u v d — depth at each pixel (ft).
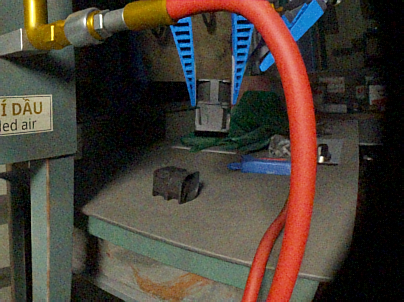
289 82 0.361
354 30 10.605
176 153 2.329
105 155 2.484
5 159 1.120
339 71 5.249
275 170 1.385
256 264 0.624
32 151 1.174
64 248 1.261
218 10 0.487
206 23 3.249
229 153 2.095
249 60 1.089
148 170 1.916
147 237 1.120
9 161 1.127
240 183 1.388
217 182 1.479
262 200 1.098
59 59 1.240
